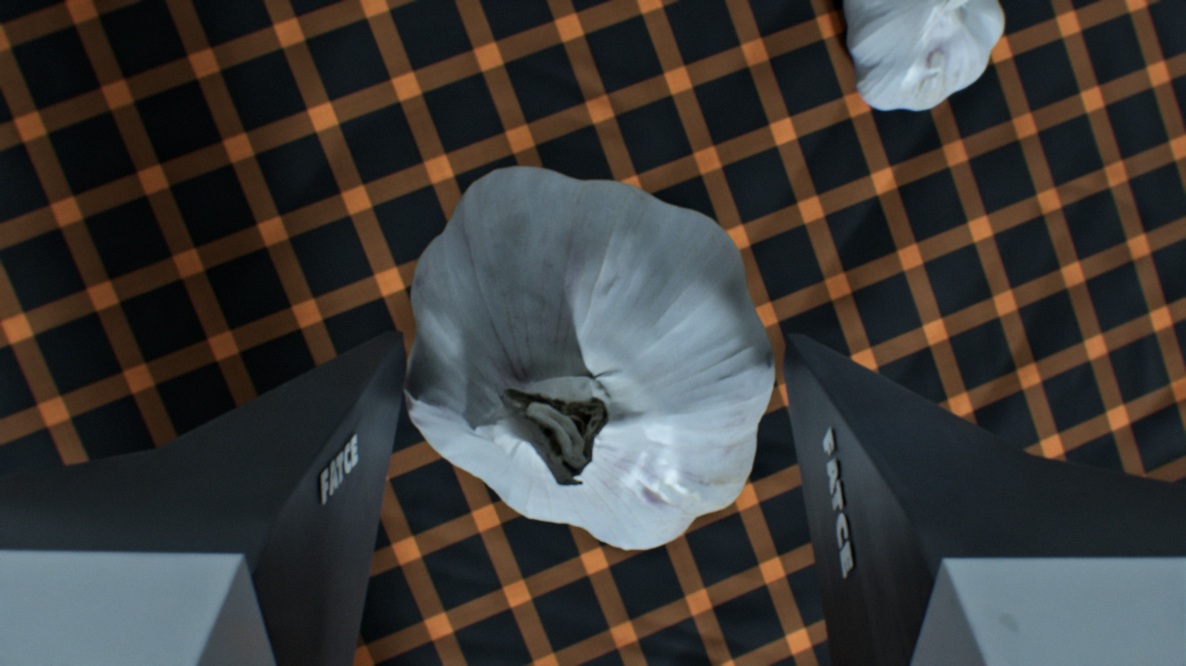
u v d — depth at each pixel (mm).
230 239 322
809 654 360
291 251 325
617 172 338
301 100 322
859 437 97
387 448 123
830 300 352
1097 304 367
